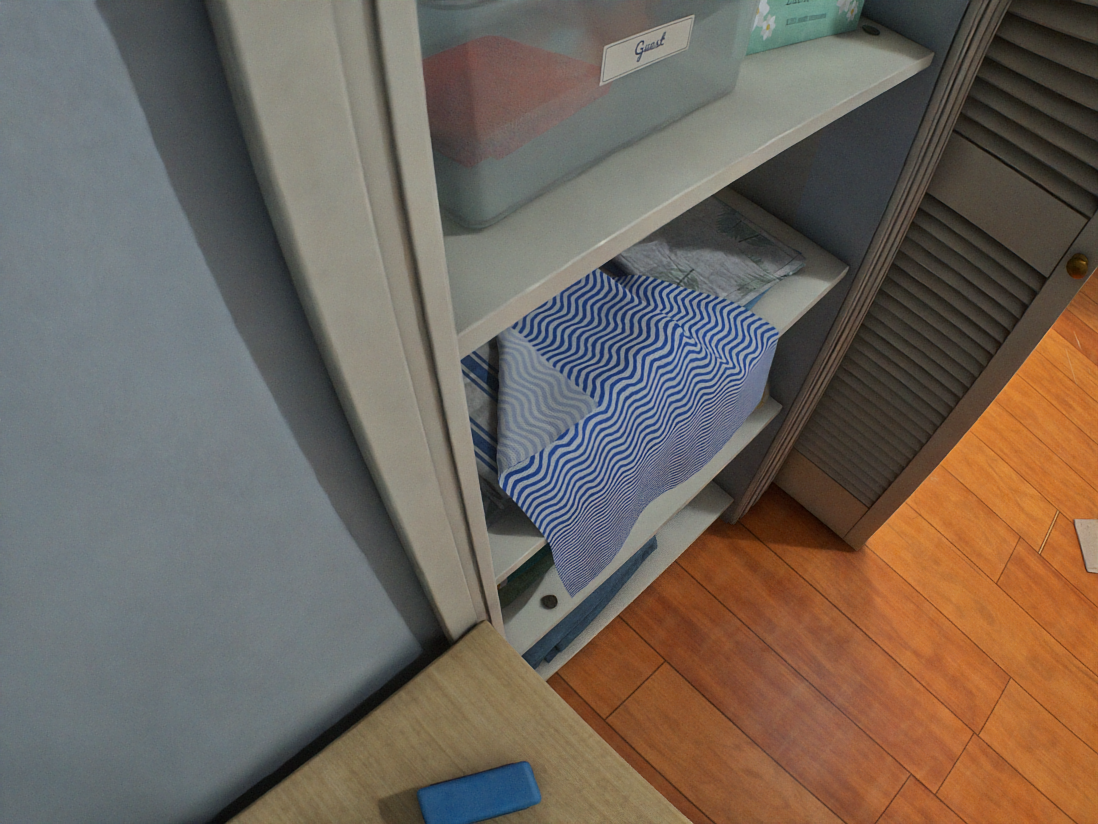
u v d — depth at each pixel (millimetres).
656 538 1468
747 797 1254
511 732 528
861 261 888
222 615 323
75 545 216
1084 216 709
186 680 333
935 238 947
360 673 519
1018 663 1385
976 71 685
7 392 160
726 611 1495
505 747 521
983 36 611
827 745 1310
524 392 676
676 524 1487
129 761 336
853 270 906
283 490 299
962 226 885
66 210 144
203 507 263
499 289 364
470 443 370
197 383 222
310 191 186
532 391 679
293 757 538
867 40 597
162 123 151
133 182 156
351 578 403
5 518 182
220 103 161
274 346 240
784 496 1661
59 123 129
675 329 713
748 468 1412
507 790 471
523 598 1002
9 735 242
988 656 1402
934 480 1688
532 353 708
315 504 325
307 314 235
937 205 904
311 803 483
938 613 1475
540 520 658
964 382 1043
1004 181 776
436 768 508
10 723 238
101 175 147
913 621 1467
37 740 259
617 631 1469
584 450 661
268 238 207
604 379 679
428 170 219
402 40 174
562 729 530
